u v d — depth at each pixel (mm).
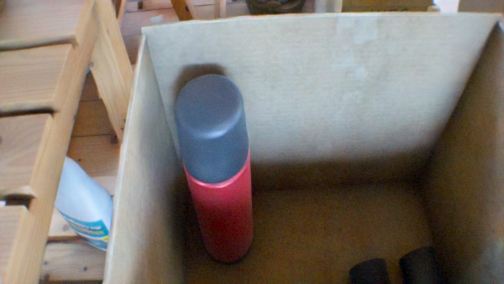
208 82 366
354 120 492
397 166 578
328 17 373
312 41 395
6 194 257
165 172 447
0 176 256
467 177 457
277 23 377
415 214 582
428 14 374
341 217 584
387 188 607
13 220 238
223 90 361
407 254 502
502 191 386
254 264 550
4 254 226
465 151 460
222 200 412
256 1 1392
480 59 416
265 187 600
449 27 385
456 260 488
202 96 357
